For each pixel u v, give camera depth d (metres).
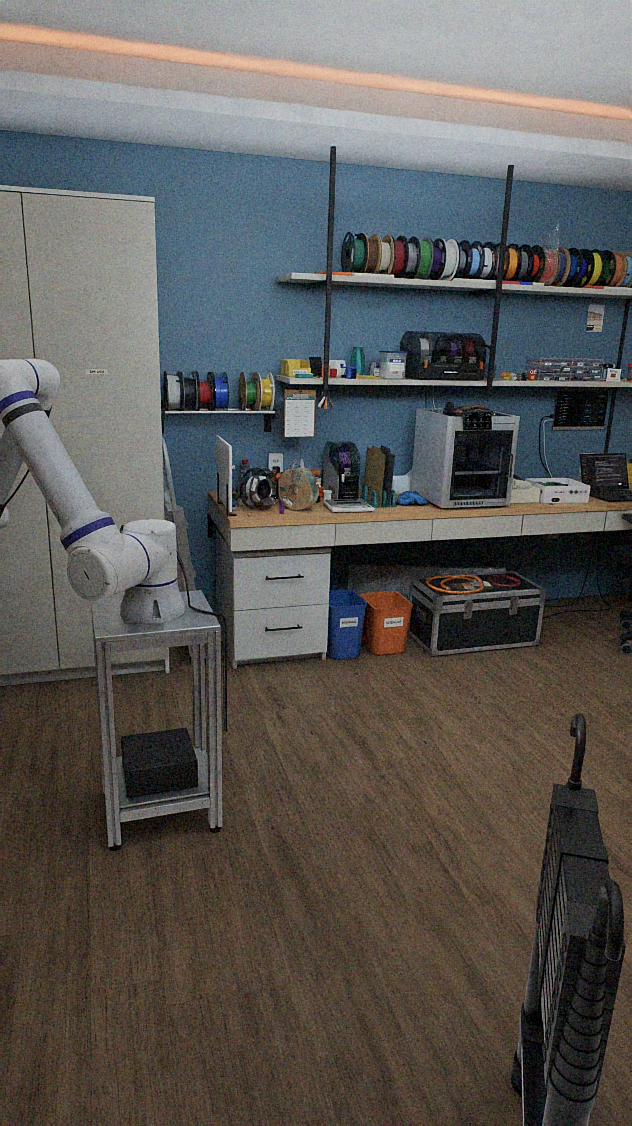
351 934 2.053
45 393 2.191
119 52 2.799
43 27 2.585
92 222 2.894
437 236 3.848
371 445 4.088
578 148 3.277
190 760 2.409
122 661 3.466
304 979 1.906
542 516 3.781
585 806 1.361
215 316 3.653
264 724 3.134
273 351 3.784
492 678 3.619
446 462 3.564
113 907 2.123
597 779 2.812
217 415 3.799
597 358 4.328
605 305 4.241
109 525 2.072
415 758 2.916
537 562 4.635
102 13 2.454
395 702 3.354
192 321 3.629
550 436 4.393
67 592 3.297
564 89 3.065
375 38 2.594
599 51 2.651
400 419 4.091
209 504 3.882
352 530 3.501
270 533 3.388
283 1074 1.661
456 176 3.785
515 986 1.904
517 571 4.612
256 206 3.557
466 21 2.432
